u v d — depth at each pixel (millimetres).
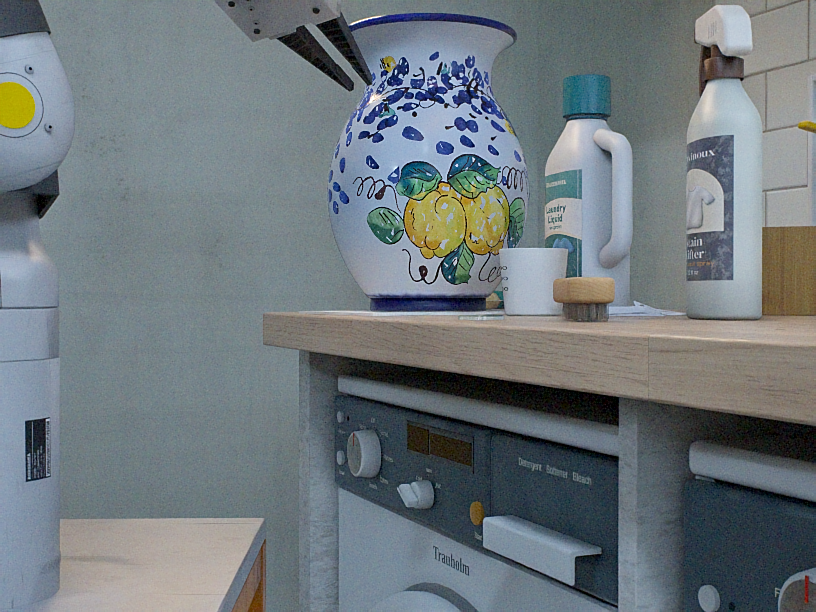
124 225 1748
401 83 1163
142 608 648
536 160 2039
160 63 1768
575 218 1291
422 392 1084
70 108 662
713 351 576
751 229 921
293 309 1858
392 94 1161
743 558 658
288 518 1858
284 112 1850
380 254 1150
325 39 1877
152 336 1767
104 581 709
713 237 929
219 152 1807
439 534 1052
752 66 1507
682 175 1657
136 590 687
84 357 1726
